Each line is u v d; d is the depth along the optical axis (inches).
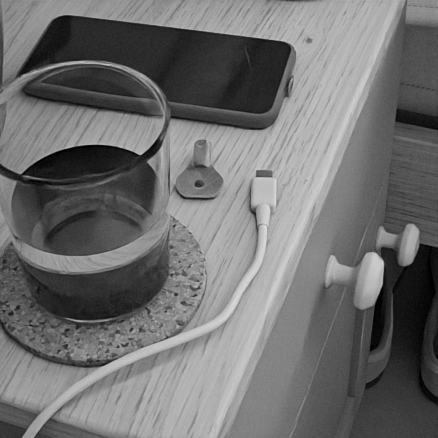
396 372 44.50
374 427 42.55
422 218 34.72
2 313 18.25
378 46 24.07
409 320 46.53
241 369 17.56
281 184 20.73
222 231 19.85
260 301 18.57
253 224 19.96
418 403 43.31
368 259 23.43
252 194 20.19
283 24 24.74
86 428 16.87
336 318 27.28
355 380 35.99
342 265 23.95
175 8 25.37
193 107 21.99
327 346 26.84
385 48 24.86
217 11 25.22
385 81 26.33
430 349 42.60
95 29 24.10
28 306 18.35
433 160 32.88
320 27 24.60
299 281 20.87
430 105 33.13
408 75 32.68
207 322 17.77
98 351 17.58
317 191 20.62
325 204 21.79
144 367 17.60
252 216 20.11
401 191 34.24
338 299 26.79
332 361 30.78
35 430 16.90
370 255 23.55
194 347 17.88
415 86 32.86
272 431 21.77
